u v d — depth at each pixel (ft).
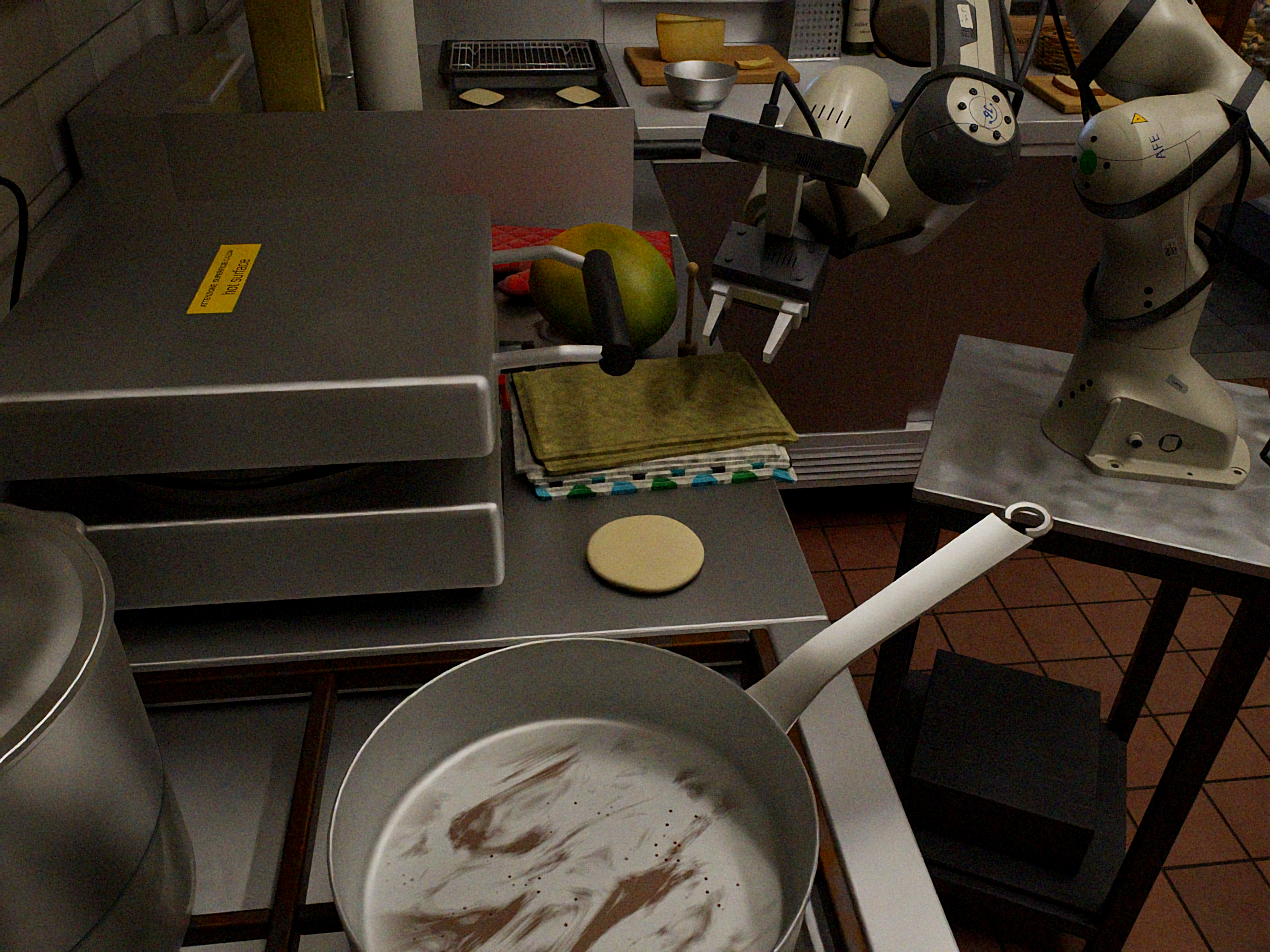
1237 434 3.826
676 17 6.519
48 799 1.344
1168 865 5.377
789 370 6.659
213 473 2.250
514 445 2.979
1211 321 10.590
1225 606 7.037
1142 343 3.653
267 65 5.233
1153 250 3.449
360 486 2.376
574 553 2.669
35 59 3.756
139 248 2.649
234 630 2.414
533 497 2.863
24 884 1.344
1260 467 3.895
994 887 4.747
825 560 7.339
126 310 2.364
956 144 2.819
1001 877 4.738
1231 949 5.004
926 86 2.920
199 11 5.849
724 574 2.614
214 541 2.282
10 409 2.052
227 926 1.765
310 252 2.651
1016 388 4.342
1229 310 10.811
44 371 2.132
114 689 1.485
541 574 2.599
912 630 4.088
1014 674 5.323
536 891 1.812
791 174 2.756
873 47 7.201
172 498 2.296
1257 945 5.024
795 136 2.640
